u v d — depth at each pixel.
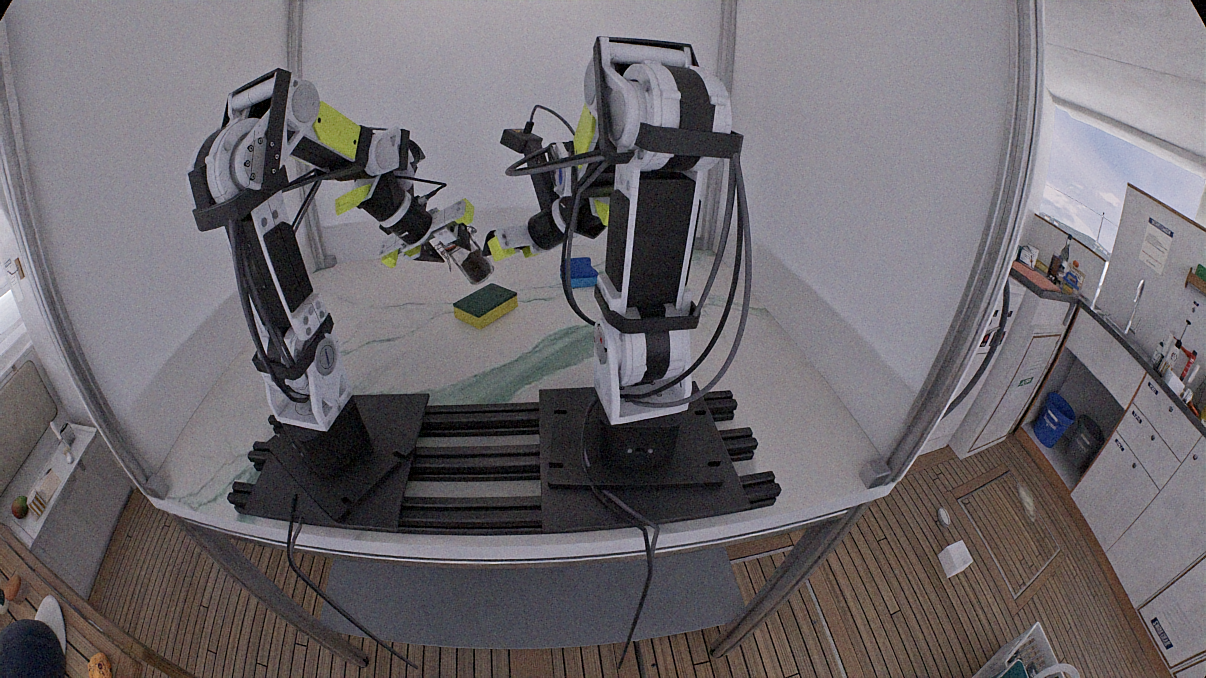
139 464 0.293
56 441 0.585
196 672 0.520
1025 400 1.346
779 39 0.585
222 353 0.560
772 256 0.763
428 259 0.608
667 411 0.392
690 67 0.237
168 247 0.389
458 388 0.573
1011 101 0.182
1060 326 1.083
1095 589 0.573
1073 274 1.192
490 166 0.906
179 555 0.853
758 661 0.890
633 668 0.899
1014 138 0.199
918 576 1.027
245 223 0.240
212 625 0.701
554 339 0.685
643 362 0.350
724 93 0.231
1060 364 1.264
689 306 0.360
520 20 0.710
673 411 0.394
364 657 0.801
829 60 0.471
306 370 0.327
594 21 0.732
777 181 0.707
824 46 0.470
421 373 0.597
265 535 0.350
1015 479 1.292
